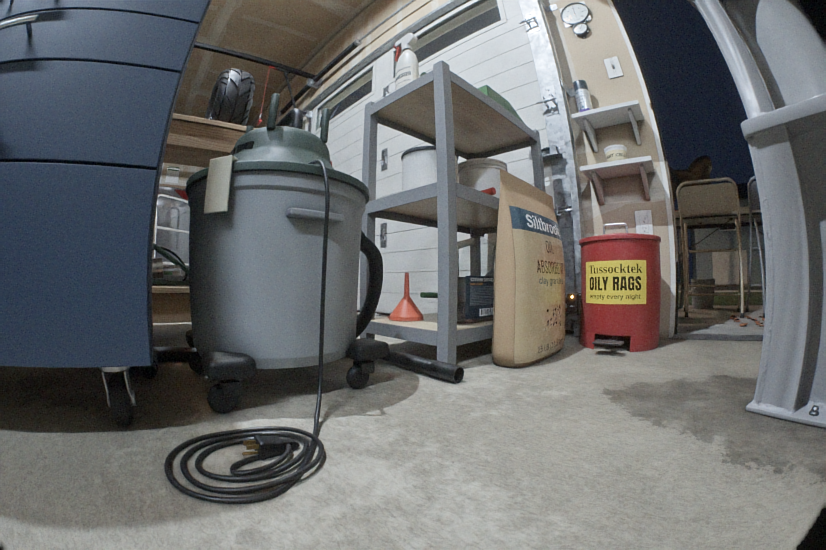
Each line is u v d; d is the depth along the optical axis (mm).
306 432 394
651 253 829
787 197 247
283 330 502
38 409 272
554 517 220
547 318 822
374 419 480
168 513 193
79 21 197
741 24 250
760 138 278
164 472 256
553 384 618
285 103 3876
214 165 464
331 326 562
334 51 2952
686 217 1742
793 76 171
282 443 347
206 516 206
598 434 370
